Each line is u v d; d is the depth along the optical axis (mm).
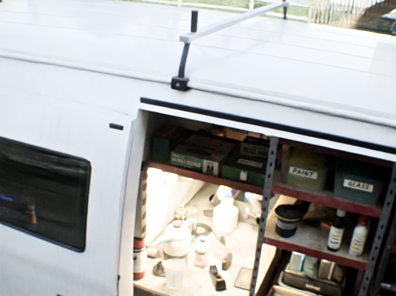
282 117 1567
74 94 1847
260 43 2103
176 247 2469
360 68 1787
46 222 1986
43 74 1902
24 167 2729
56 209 2054
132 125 1655
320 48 2079
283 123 1565
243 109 1613
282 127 1561
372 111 1464
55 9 2790
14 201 2099
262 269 2475
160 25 2363
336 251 1880
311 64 1802
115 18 2534
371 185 1708
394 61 1962
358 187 1733
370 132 1468
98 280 1797
